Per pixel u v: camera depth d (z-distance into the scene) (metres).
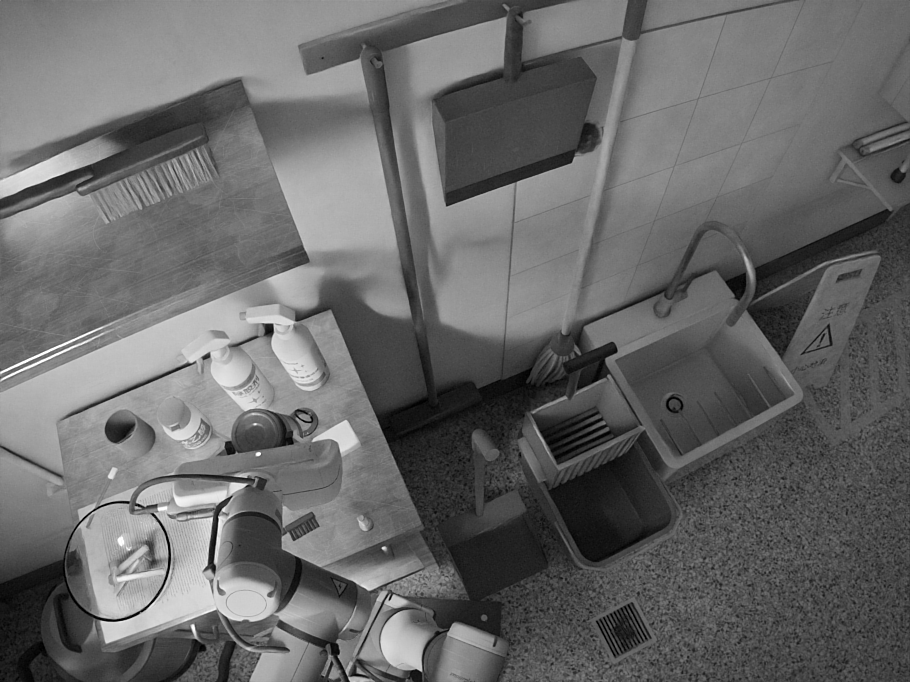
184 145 0.652
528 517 1.812
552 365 1.816
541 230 1.326
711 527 1.869
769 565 1.805
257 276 0.664
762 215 1.783
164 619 0.941
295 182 0.919
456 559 1.842
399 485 1.049
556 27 0.869
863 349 2.141
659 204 1.447
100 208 0.661
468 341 1.646
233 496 0.634
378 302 1.303
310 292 1.171
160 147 0.648
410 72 0.835
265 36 0.691
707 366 2.090
